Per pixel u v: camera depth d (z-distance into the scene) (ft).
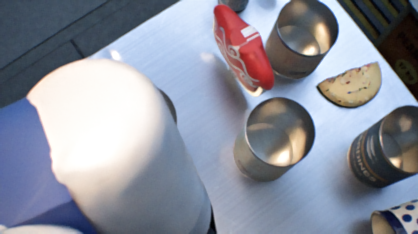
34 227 0.756
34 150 0.779
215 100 2.254
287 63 2.173
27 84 5.119
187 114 2.230
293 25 2.348
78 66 0.845
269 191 2.176
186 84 2.262
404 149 2.217
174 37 2.310
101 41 5.280
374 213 2.047
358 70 2.266
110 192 0.769
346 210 2.178
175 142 0.861
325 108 2.280
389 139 2.261
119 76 0.821
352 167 2.191
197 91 2.258
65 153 0.771
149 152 0.782
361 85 2.260
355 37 2.375
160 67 2.272
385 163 1.903
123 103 0.795
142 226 0.891
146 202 0.837
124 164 0.763
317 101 2.286
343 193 2.195
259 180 2.162
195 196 1.009
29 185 0.759
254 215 2.148
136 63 2.269
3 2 5.317
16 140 0.789
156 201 0.858
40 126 0.797
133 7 5.394
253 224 2.138
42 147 0.780
